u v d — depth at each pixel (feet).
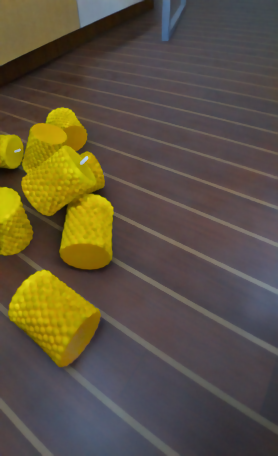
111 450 0.696
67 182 1.066
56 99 2.322
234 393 0.753
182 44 2.967
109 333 0.934
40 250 1.228
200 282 1.025
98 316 0.885
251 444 0.658
